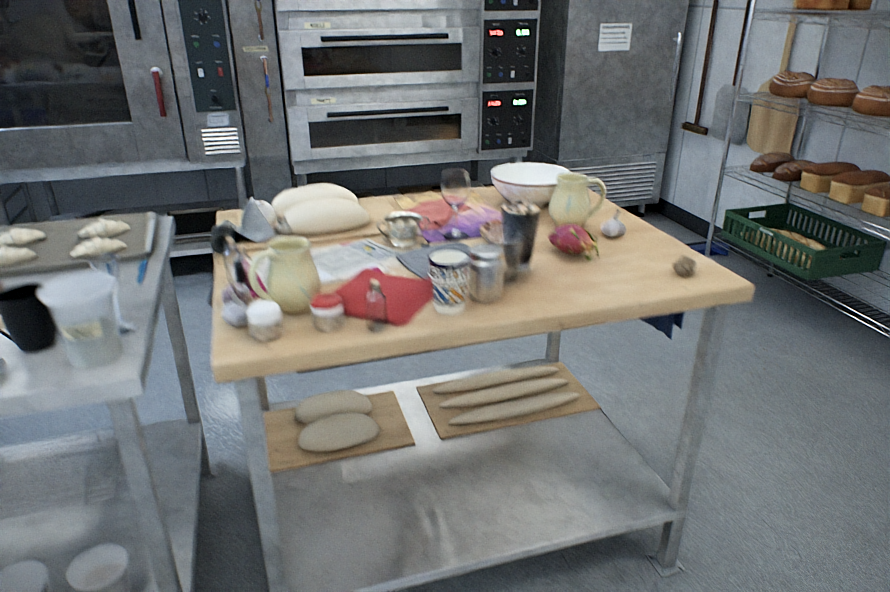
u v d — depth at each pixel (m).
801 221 3.407
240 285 1.374
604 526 1.733
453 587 1.825
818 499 2.131
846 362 2.889
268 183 3.604
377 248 1.669
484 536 1.703
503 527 1.730
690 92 4.229
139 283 1.474
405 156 3.745
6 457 1.986
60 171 3.218
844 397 2.648
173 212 4.006
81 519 1.758
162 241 1.722
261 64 3.344
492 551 1.658
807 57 3.330
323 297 1.277
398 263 1.588
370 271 1.504
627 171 4.366
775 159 3.182
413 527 1.731
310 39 3.303
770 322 3.224
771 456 2.322
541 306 1.379
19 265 1.572
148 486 1.272
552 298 1.413
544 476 1.907
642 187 4.453
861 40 3.032
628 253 1.643
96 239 1.616
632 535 1.994
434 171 4.838
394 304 1.363
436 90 3.640
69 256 1.622
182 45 3.074
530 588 1.821
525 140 3.822
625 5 3.874
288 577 1.587
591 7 3.819
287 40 3.274
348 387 2.717
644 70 4.083
